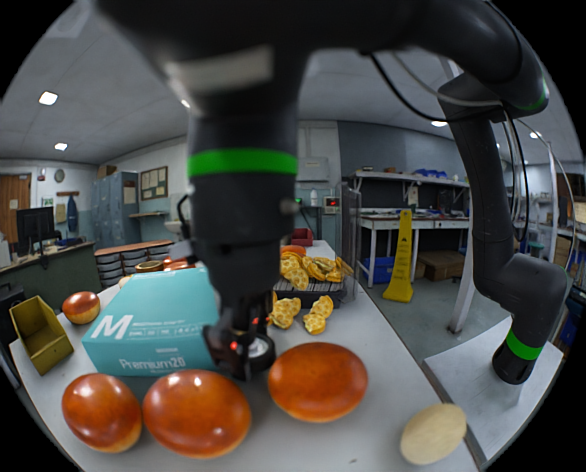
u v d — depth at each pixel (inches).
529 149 43.89
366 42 2.03
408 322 50.86
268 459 3.38
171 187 115.18
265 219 5.42
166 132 98.41
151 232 121.12
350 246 113.08
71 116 38.13
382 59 41.90
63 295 31.95
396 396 5.49
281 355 7.50
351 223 111.03
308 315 12.93
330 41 2.04
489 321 34.49
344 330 11.51
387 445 3.16
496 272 9.03
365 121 99.52
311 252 33.38
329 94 72.86
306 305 14.80
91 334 5.64
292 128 5.53
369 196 107.86
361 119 97.39
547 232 42.55
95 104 42.03
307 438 4.33
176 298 11.40
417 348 38.02
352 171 106.45
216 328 5.41
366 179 106.49
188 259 7.77
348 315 13.30
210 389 5.07
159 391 4.40
